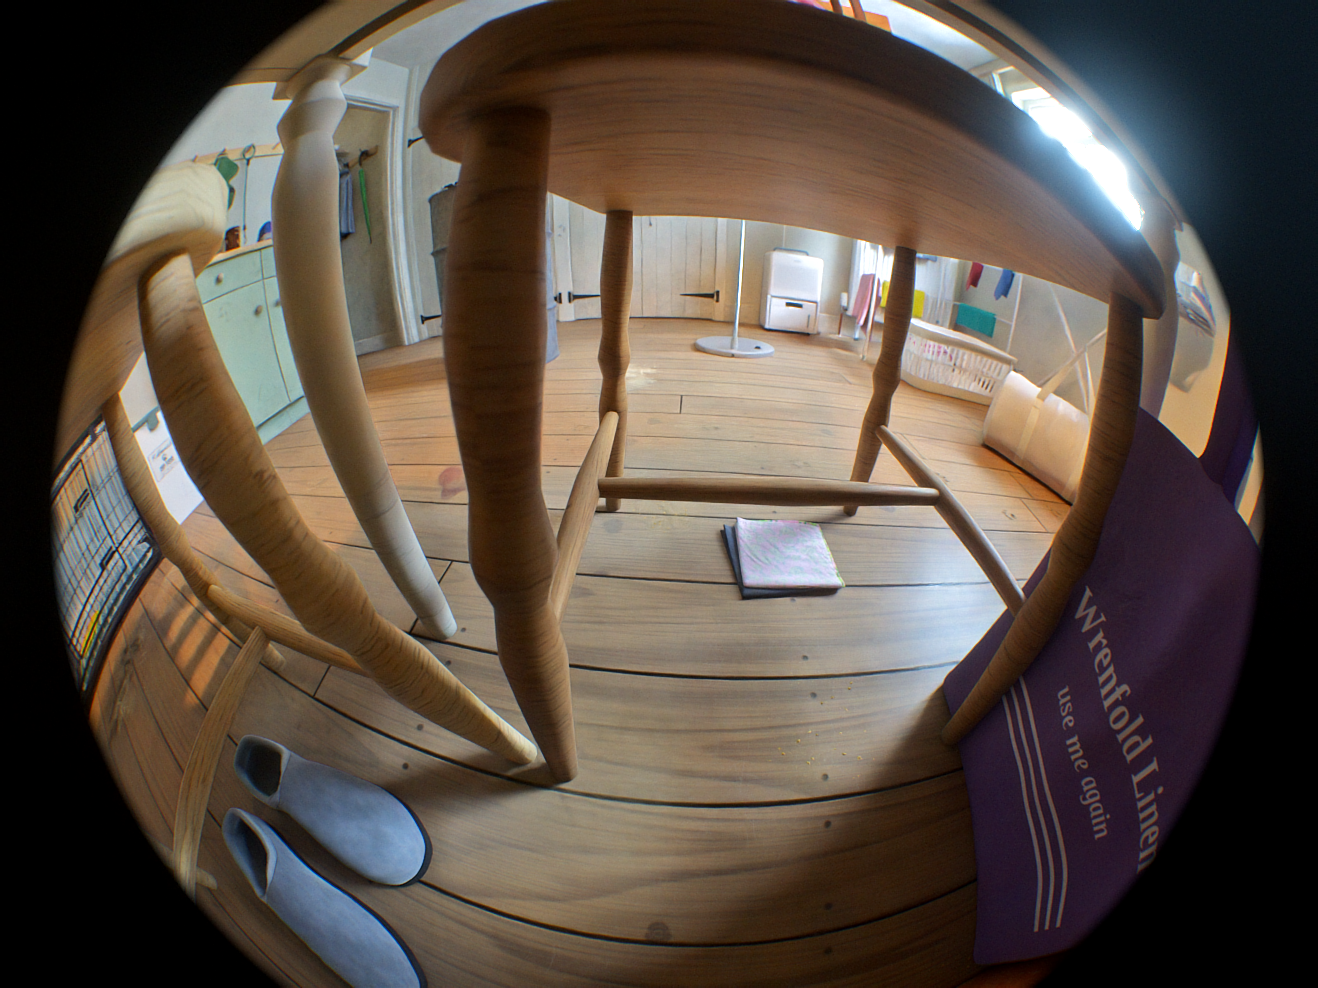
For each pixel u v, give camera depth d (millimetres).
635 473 681
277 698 269
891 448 419
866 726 303
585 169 148
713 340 1528
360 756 252
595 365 1278
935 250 248
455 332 97
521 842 221
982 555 253
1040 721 155
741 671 369
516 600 150
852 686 342
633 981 119
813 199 190
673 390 1044
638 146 116
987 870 125
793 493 323
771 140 97
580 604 443
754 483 326
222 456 67
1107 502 115
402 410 1031
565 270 2025
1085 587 146
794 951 133
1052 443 599
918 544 518
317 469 743
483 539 135
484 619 418
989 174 55
